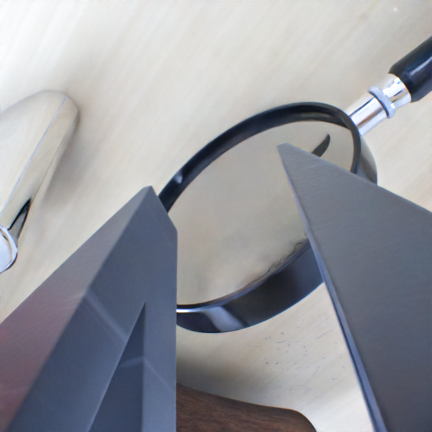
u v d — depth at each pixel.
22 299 0.264
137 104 0.193
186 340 0.288
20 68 0.181
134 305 0.061
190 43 0.178
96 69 0.183
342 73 0.186
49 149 0.161
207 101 0.193
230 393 0.328
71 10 0.168
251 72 0.186
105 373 0.051
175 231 0.078
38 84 0.186
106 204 0.224
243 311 0.131
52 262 0.246
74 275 0.056
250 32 0.176
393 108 0.154
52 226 0.231
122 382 0.059
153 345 0.063
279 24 0.174
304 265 0.125
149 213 0.071
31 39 0.174
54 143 0.166
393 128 0.202
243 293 0.127
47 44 0.175
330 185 0.053
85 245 0.062
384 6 0.169
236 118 0.198
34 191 0.145
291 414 0.287
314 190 0.053
